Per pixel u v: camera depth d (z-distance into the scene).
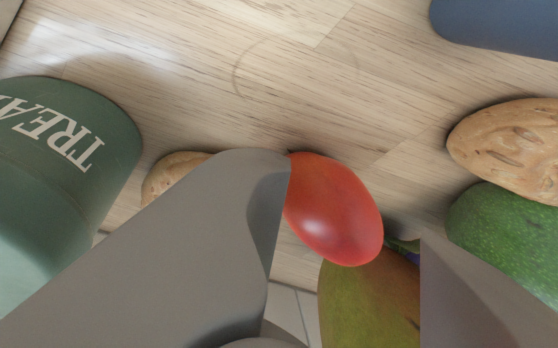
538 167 0.079
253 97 0.107
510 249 0.090
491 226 0.098
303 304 0.164
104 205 0.085
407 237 0.142
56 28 0.100
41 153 0.070
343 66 0.097
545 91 0.095
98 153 0.087
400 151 0.114
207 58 0.100
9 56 0.108
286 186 0.061
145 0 0.092
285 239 0.152
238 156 0.059
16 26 0.101
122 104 0.115
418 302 0.091
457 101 0.100
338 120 0.109
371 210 0.080
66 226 0.064
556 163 0.076
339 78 0.100
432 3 0.083
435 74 0.096
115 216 0.155
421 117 0.105
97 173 0.082
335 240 0.073
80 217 0.069
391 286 0.097
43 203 0.061
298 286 0.176
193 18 0.093
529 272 0.084
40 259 0.055
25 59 0.108
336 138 0.114
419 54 0.093
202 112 0.113
